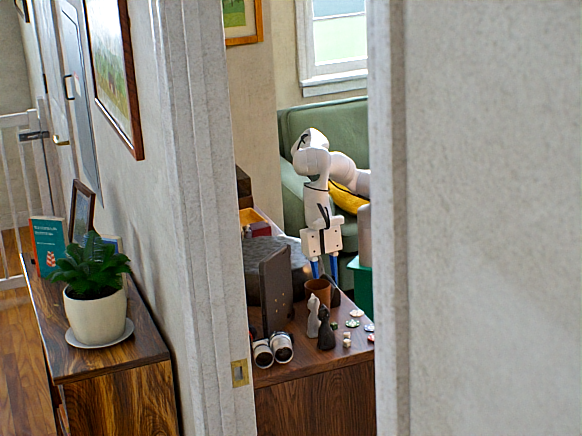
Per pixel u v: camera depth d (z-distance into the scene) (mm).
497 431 804
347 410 2443
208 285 1933
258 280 2659
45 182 4537
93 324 2252
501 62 698
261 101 3754
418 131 845
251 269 2696
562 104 636
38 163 4496
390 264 916
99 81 2583
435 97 804
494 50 704
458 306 832
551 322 695
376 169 923
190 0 1726
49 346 2314
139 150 2190
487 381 805
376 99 897
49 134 4446
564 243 662
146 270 2478
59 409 3053
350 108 4669
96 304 2235
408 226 900
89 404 2226
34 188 5562
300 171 2569
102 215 3174
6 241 5391
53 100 4188
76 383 2196
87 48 2639
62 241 2628
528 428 754
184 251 1902
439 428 914
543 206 679
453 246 821
